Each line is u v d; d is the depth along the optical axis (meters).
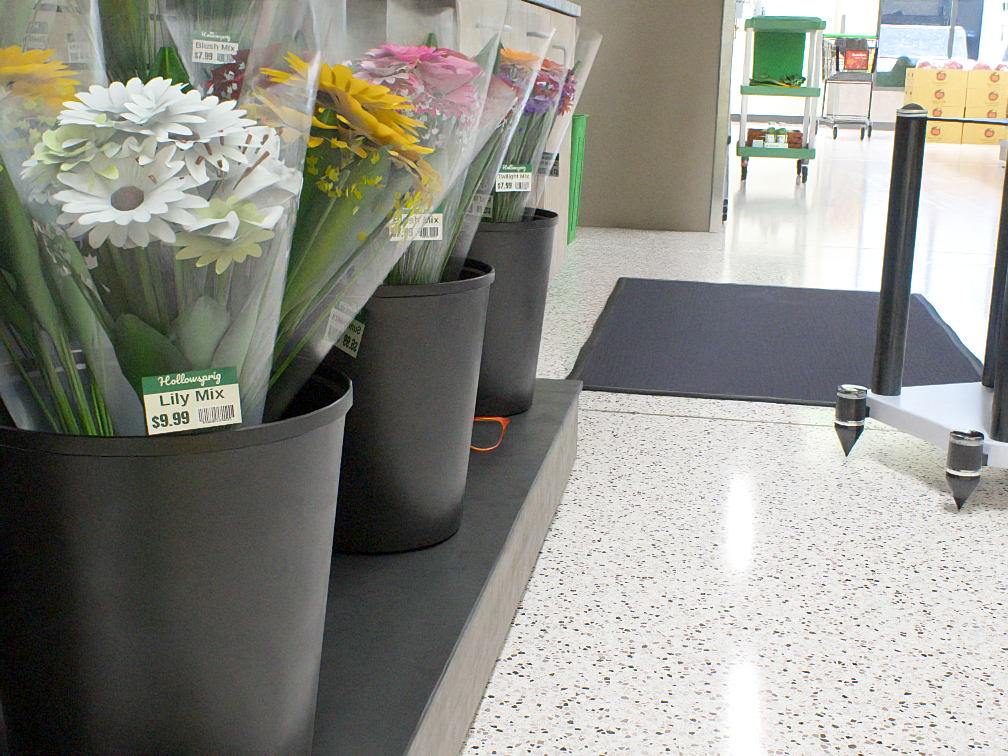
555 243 3.659
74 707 0.813
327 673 1.107
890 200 2.246
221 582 0.801
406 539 1.378
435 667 1.124
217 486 0.781
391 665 1.125
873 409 2.292
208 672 0.815
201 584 0.795
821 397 2.716
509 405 1.919
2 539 0.799
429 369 1.331
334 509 0.890
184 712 0.817
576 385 2.129
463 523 1.477
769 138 8.067
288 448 0.808
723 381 2.830
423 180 0.881
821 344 3.246
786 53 8.610
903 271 2.254
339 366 1.311
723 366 2.973
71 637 0.797
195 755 0.829
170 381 0.729
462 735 1.258
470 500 1.555
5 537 0.796
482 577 1.324
